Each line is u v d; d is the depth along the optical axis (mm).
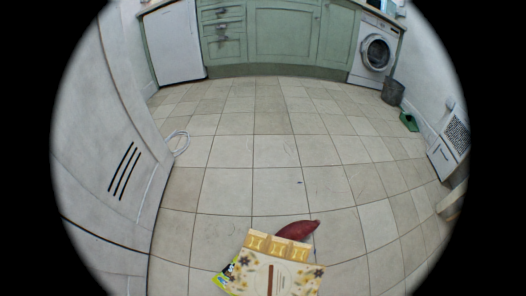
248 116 840
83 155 156
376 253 320
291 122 801
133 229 288
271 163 615
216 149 670
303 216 459
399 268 238
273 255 242
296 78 1269
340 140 706
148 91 1107
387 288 201
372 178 541
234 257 368
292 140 705
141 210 349
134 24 619
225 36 941
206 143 697
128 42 655
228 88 1114
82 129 151
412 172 533
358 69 1139
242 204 494
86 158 165
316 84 1192
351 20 760
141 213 346
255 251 240
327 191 518
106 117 230
